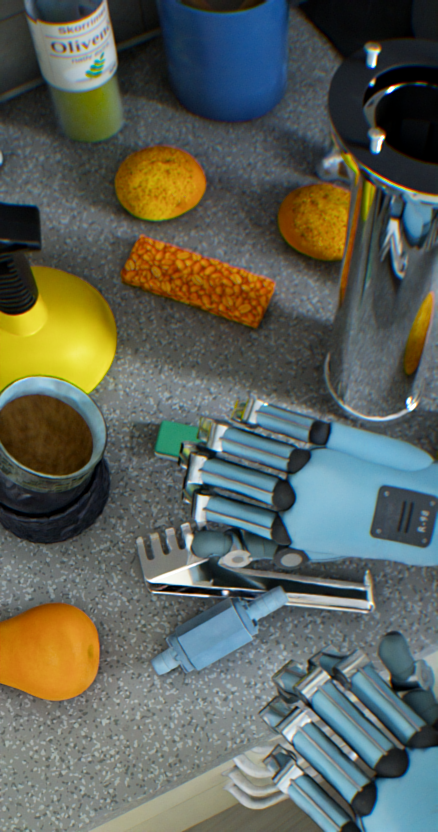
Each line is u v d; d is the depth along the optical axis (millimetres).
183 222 952
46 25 829
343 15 966
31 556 915
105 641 891
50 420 882
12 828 876
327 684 651
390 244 642
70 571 907
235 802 1574
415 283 674
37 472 811
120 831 1314
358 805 623
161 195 928
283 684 689
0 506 876
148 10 967
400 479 716
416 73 578
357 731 635
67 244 967
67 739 882
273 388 908
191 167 932
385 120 617
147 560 869
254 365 915
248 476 740
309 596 847
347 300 745
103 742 876
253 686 865
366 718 643
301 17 979
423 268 656
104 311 935
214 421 781
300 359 909
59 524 883
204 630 845
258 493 737
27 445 896
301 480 718
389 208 609
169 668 864
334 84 572
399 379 807
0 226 779
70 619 838
